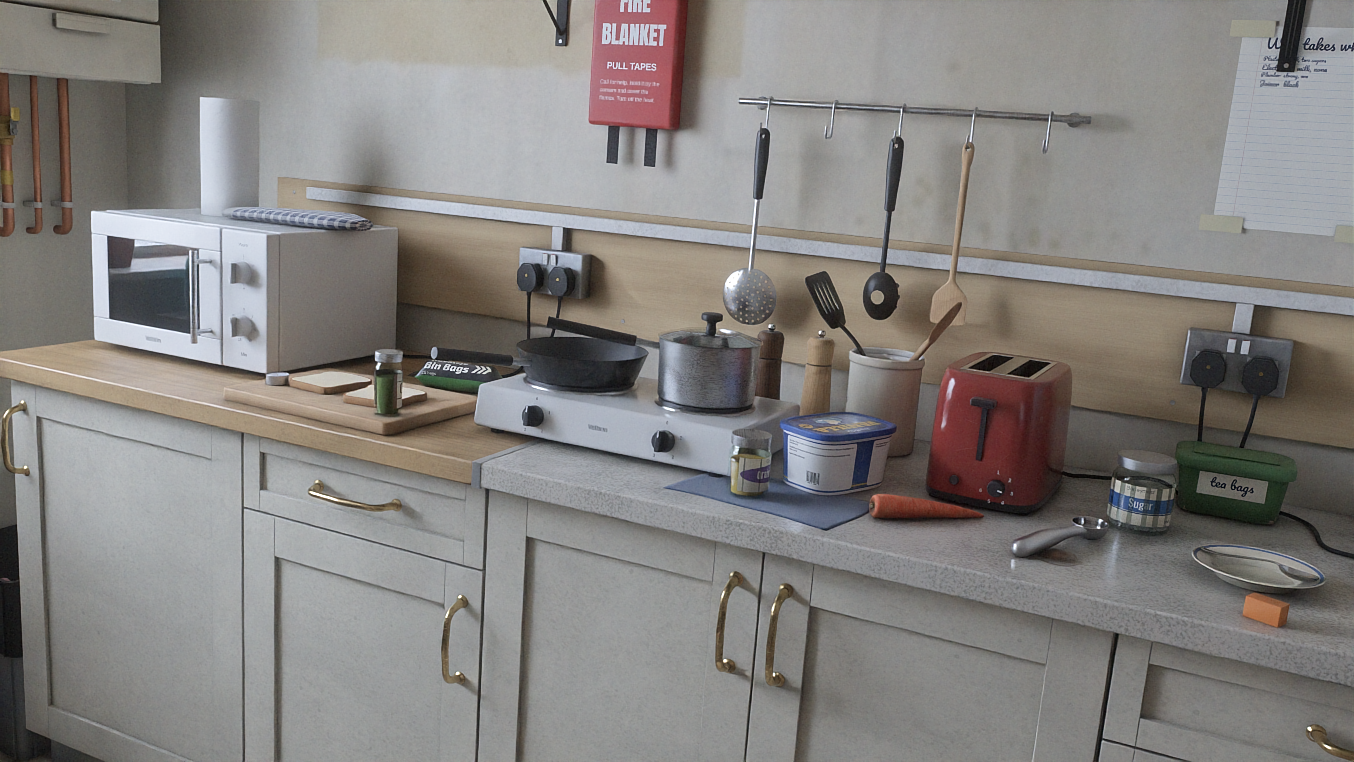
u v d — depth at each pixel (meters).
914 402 1.904
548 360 1.832
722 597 1.549
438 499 1.798
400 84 2.425
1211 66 1.761
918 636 1.486
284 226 2.204
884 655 1.510
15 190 2.573
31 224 2.619
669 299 2.209
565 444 1.831
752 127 2.098
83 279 2.757
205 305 2.147
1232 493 1.673
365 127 2.482
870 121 2.002
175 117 2.722
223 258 2.109
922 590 1.466
